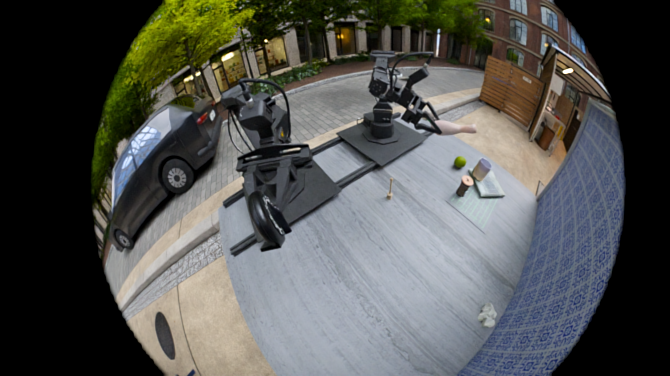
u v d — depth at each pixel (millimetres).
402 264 479
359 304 406
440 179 702
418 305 387
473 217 557
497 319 288
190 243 1097
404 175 729
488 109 3182
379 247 523
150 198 1152
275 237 189
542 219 422
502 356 132
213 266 1069
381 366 270
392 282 444
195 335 527
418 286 426
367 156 827
